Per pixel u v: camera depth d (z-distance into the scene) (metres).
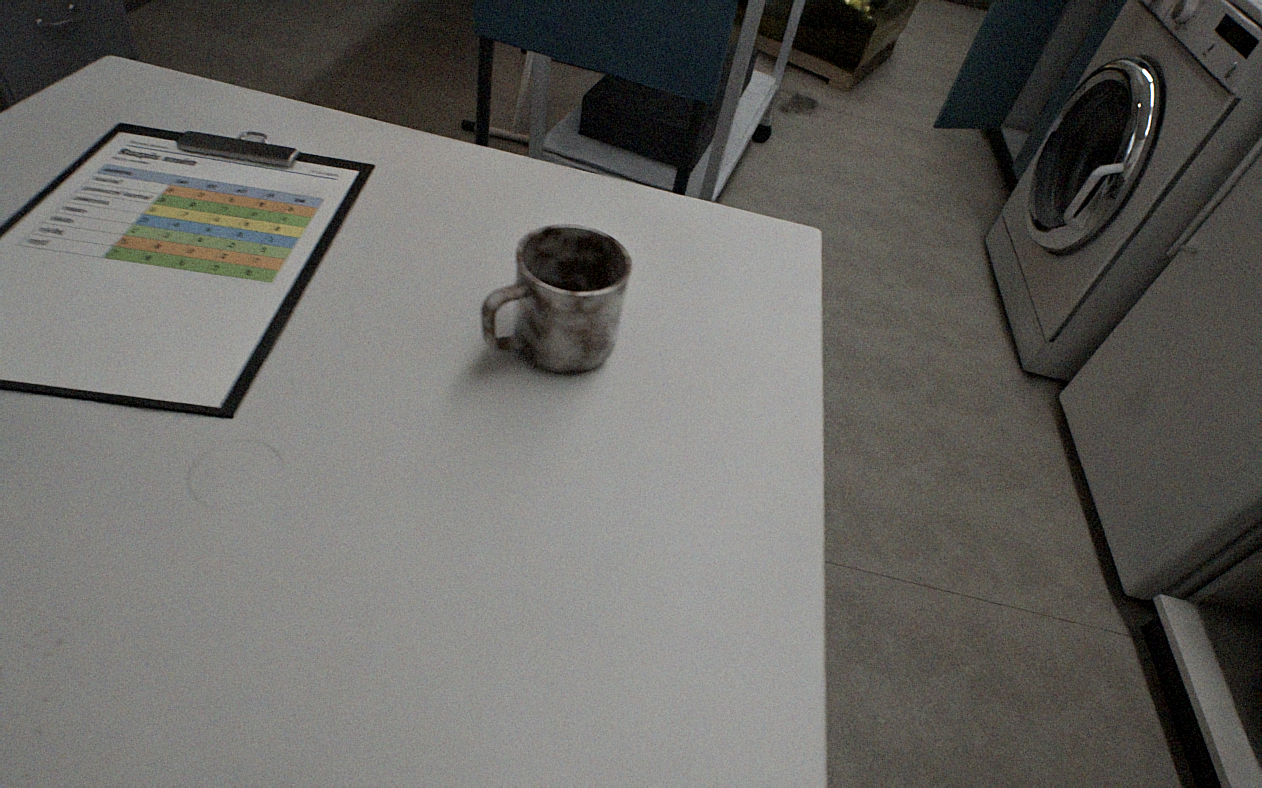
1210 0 1.442
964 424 1.678
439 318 0.564
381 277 0.585
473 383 0.524
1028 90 2.582
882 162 2.532
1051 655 1.299
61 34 1.880
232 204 0.610
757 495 0.499
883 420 1.640
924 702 1.197
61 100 0.677
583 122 1.821
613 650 0.406
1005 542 1.459
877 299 1.960
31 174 0.598
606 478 0.487
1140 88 1.541
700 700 0.396
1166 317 1.430
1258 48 1.281
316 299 0.555
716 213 0.738
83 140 0.641
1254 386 1.185
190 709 0.350
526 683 0.386
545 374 0.543
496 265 0.621
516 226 0.664
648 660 0.406
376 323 0.549
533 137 1.756
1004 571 1.409
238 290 0.543
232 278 0.550
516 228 0.662
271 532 0.419
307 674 0.370
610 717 0.381
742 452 0.523
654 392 0.549
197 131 0.680
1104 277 1.616
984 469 1.589
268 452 0.455
